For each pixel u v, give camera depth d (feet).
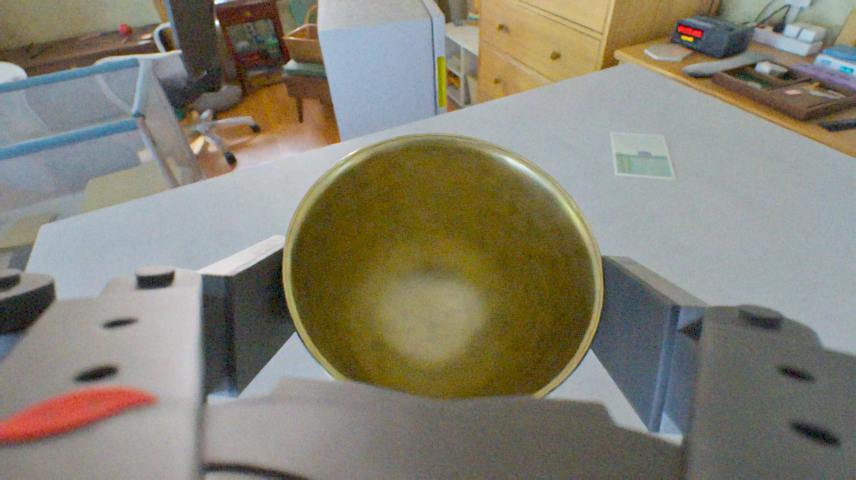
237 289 0.237
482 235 0.438
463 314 0.456
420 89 5.570
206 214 2.400
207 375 0.221
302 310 0.289
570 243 0.343
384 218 0.423
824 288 1.764
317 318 0.343
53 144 4.372
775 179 2.304
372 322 0.437
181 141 6.482
